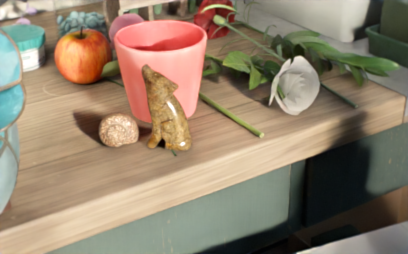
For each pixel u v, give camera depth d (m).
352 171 0.883
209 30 1.020
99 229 0.654
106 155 0.715
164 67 0.728
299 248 1.421
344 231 1.492
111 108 0.818
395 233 0.704
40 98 0.848
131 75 0.748
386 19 0.938
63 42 0.856
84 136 0.755
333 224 1.518
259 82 0.796
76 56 0.848
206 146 0.729
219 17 1.013
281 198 0.828
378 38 0.929
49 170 0.690
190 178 0.692
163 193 0.680
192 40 0.800
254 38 0.941
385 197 1.592
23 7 1.173
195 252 0.783
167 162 0.700
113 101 0.836
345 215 1.530
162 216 0.733
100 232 0.657
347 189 0.892
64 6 1.214
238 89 0.861
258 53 0.973
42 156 0.716
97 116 0.799
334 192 0.880
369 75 0.893
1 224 0.607
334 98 0.831
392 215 1.639
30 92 0.865
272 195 0.816
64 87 0.877
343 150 0.856
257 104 0.820
